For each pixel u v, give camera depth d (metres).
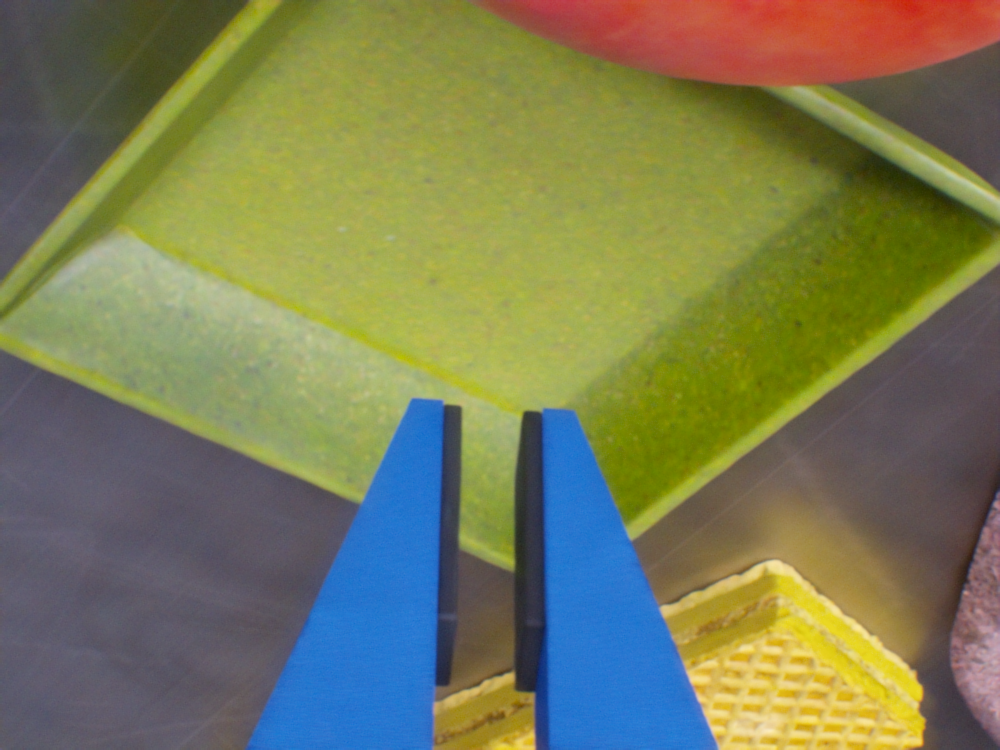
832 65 0.201
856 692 0.374
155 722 0.405
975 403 0.344
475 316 0.323
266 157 0.302
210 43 0.296
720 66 0.203
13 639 0.388
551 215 0.309
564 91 0.294
